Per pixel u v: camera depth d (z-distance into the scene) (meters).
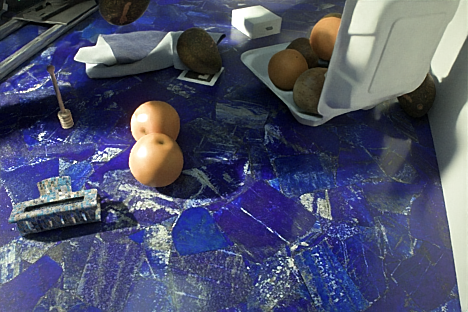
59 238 0.400
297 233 0.424
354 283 0.378
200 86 0.640
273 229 0.427
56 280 0.362
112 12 0.534
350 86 0.440
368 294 0.368
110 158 0.499
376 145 0.547
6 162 0.483
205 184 0.474
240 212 0.443
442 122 0.538
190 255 0.396
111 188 0.460
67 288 0.357
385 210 0.454
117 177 0.474
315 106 0.540
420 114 0.583
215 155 0.514
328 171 0.501
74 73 0.658
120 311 0.344
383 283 0.378
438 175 0.505
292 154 0.523
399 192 0.478
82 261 0.381
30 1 0.394
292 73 0.571
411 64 0.456
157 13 0.875
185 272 0.380
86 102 0.592
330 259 0.399
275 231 0.425
